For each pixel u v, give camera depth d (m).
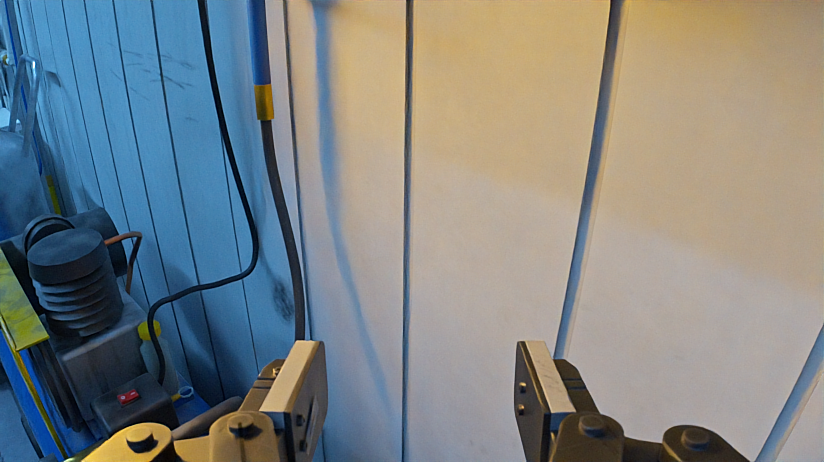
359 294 0.678
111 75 1.053
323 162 0.636
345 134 0.591
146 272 1.322
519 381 0.137
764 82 0.299
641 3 0.335
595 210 0.418
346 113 0.578
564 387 0.116
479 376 0.574
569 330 0.475
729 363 0.374
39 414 0.888
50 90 1.484
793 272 0.323
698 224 0.360
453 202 0.515
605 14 0.354
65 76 1.316
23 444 1.259
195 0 0.719
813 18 0.267
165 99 0.901
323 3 0.544
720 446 0.090
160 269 1.226
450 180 0.508
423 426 0.682
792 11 0.274
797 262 0.319
